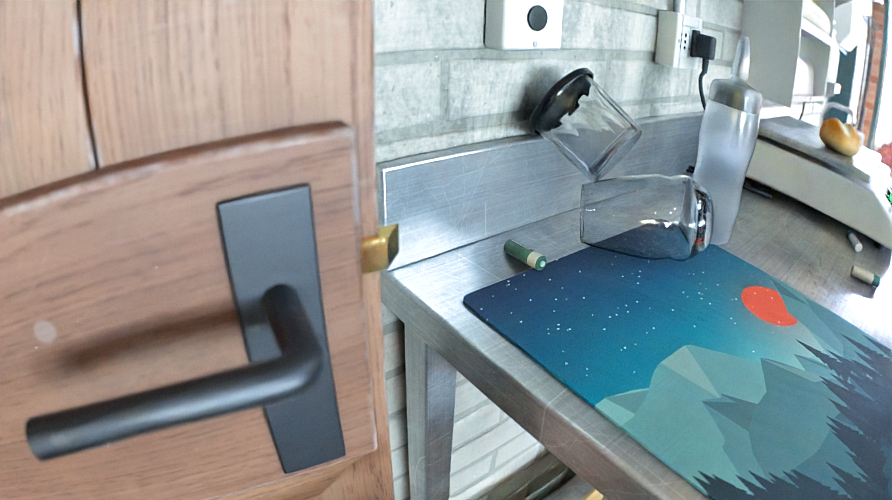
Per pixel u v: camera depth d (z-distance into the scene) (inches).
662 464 10.78
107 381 7.48
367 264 9.78
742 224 23.20
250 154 7.18
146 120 6.68
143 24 5.94
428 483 23.23
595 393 12.93
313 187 7.96
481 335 15.31
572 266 18.77
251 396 6.23
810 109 51.39
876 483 8.60
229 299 8.10
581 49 20.63
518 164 20.01
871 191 20.96
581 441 11.90
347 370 10.10
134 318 7.31
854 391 11.92
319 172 7.89
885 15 76.65
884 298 16.94
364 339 9.96
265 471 10.33
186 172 6.79
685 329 15.33
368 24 7.75
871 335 14.59
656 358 14.12
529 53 19.04
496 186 19.80
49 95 5.57
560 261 19.08
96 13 5.42
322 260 8.67
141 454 8.49
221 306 8.08
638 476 10.56
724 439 11.11
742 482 9.80
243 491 10.42
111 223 6.47
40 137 5.77
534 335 15.15
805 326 15.22
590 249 19.98
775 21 26.84
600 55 21.62
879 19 78.96
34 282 6.06
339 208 8.37
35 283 6.08
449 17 16.03
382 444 12.83
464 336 15.28
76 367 7.04
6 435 6.59
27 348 6.36
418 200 17.76
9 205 5.43
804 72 32.52
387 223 17.38
